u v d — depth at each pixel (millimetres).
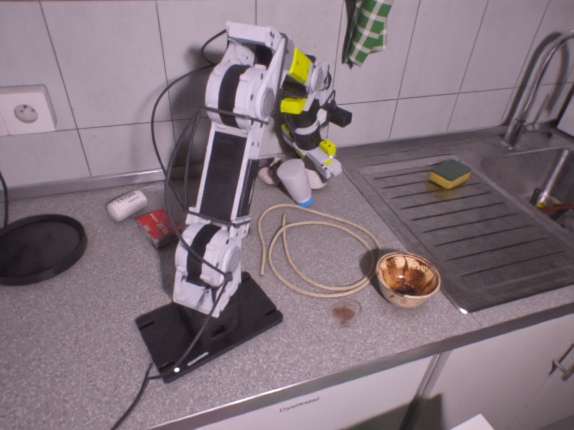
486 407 1005
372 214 934
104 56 813
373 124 1128
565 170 1262
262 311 686
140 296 713
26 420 540
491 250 858
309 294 729
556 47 1048
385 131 1157
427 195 1014
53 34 764
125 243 819
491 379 897
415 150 1182
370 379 731
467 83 1149
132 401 566
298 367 619
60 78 811
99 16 770
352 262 805
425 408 872
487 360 823
